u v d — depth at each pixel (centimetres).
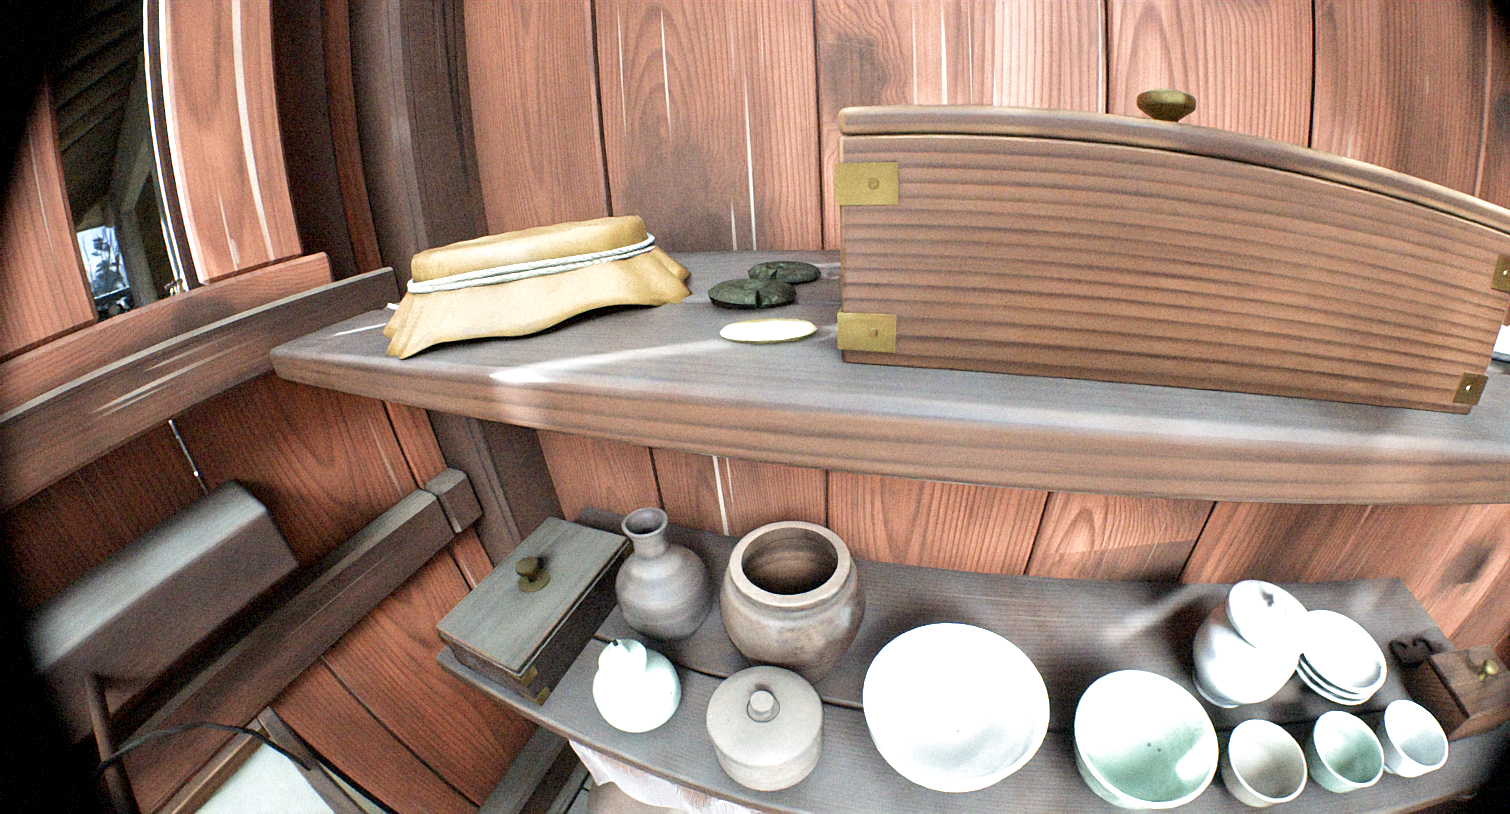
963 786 21.9
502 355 16.6
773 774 24.8
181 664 19.1
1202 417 9.7
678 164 38.2
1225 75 22.8
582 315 21.6
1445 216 6.2
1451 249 6.4
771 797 26.9
